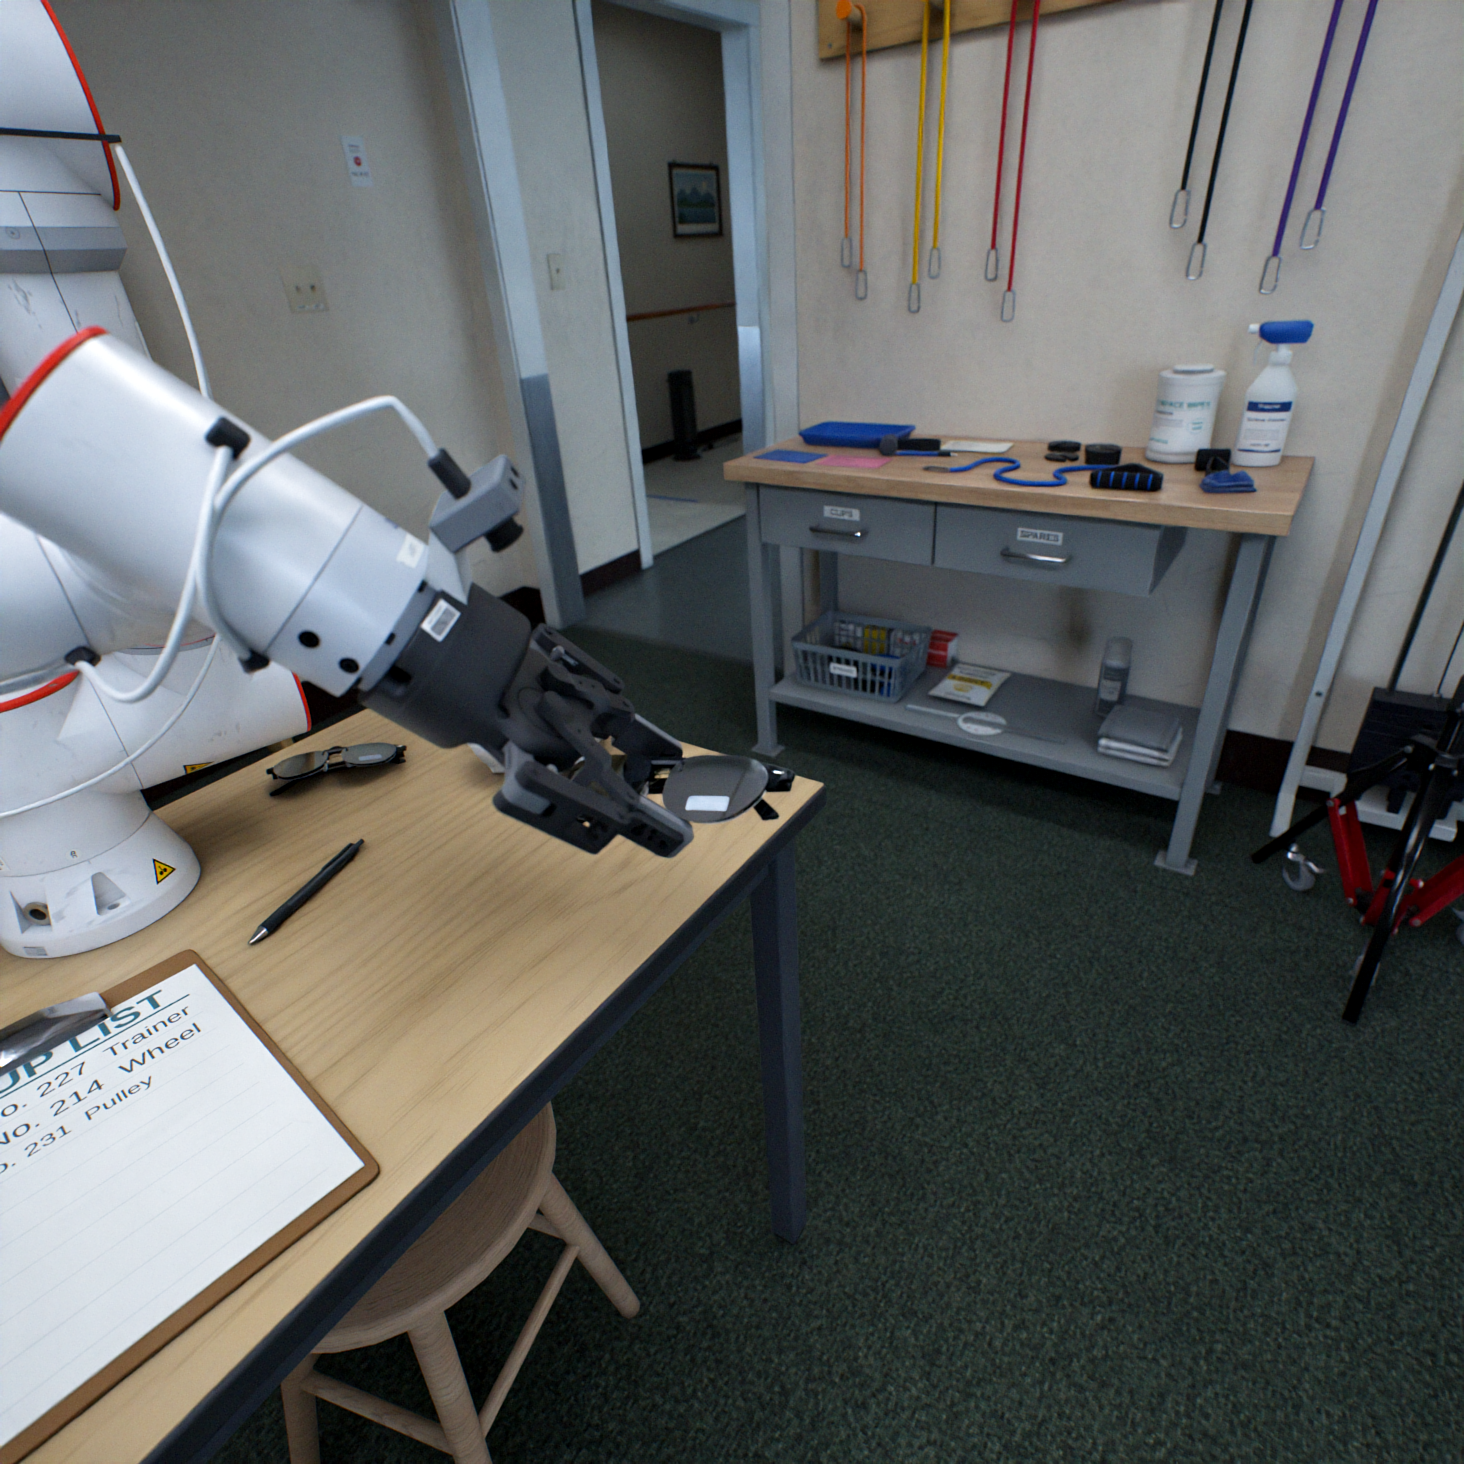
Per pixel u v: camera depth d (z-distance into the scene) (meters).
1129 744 1.920
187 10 2.075
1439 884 1.640
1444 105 1.495
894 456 2.007
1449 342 1.613
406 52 2.509
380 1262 0.558
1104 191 1.790
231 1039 0.623
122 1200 0.521
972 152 1.887
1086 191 1.807
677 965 0.788
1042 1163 1.326
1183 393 1.737
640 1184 1.331
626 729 0.484
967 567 1.850
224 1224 0.503
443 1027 0.628
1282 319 1.725
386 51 2.463
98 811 0.708
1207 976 1.636
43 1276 0.486
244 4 2.164
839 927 1.808
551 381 3.228
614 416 3.548
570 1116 1.444
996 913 1.819
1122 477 1.636
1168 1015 1.560
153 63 2.042
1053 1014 1.576
